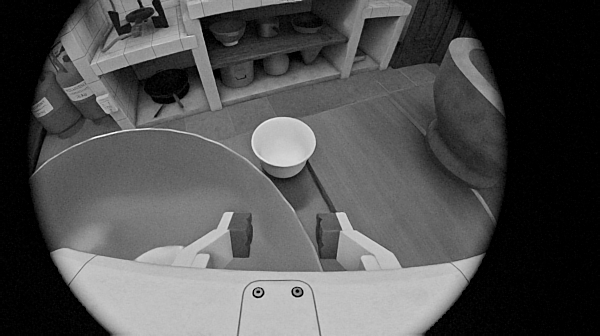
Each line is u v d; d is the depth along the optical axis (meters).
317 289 0.057
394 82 1.625
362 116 0.298
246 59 1.277
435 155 0.239
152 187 0.186
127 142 0.153
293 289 0.057
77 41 0.847
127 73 1.455
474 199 0.214
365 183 0.235
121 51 0.994
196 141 0.145
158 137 0.150
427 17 1.378
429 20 1.406
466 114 0.164
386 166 0.247
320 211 0.218
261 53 1.298
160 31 1.102
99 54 1.003
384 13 1.277
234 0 0.968
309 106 1.481
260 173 0.121
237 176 0.146
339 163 0.252
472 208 0.208
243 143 0.276
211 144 0.139
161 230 0.191
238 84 1.533
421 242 0.193
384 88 1.579
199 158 0.157
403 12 1.308
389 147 0.264
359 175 0.241
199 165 0.163
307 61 1.676
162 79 1.589
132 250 0.185
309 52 1.566
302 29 1.423
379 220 0.209
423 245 0.191
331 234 0.095
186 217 0.189
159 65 1.663
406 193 0.225
